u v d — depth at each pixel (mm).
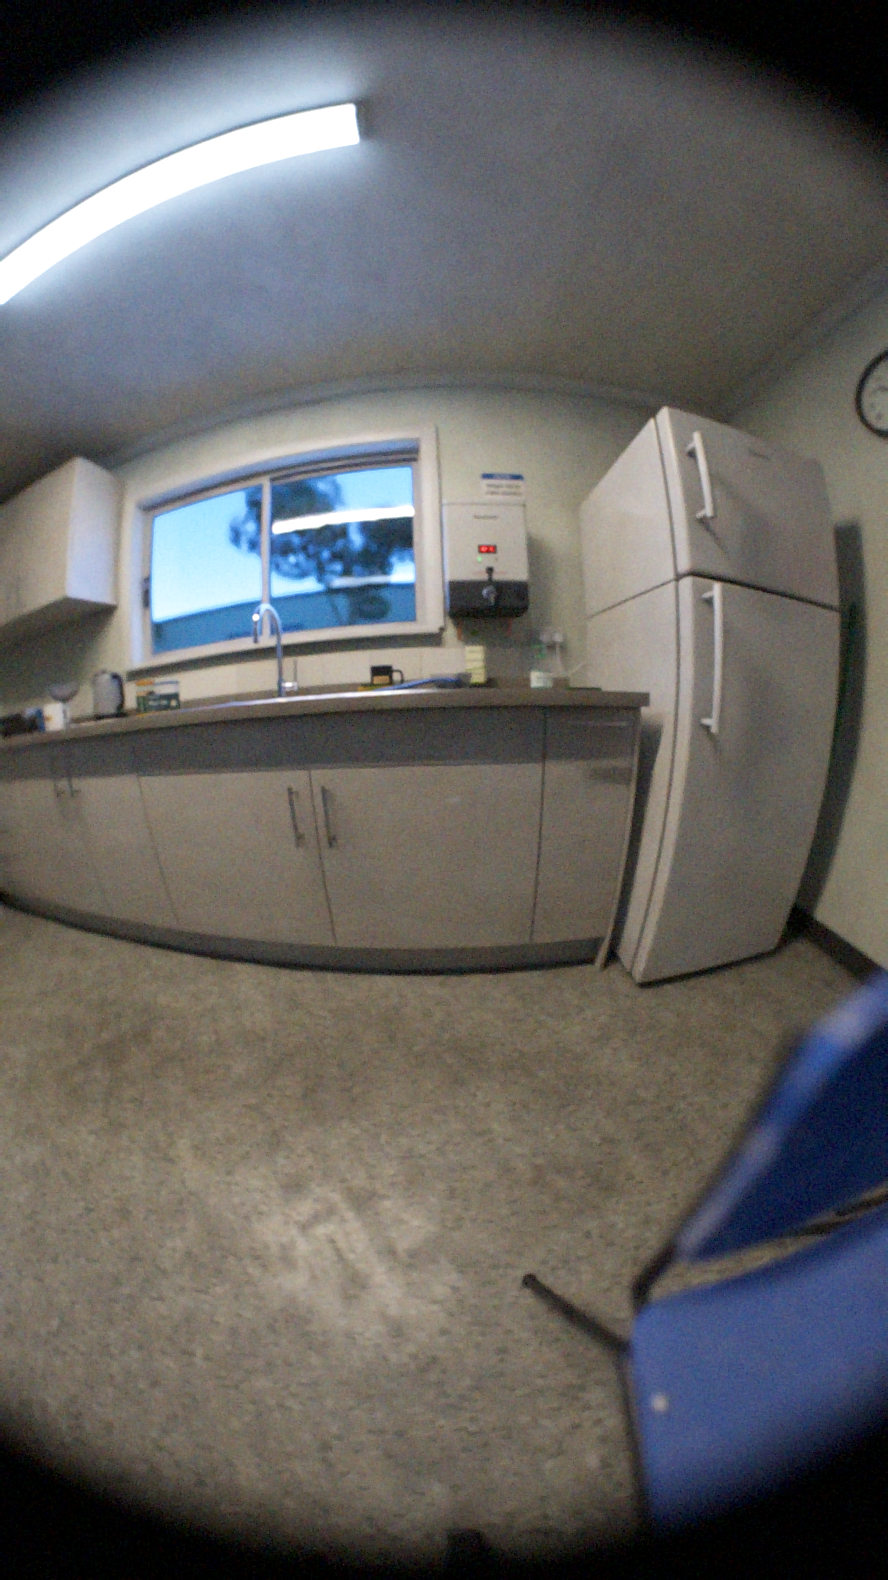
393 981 1080
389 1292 264
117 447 1052
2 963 824
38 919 1151
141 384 754
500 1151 532
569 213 301
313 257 449
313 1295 246
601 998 934
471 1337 190
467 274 551
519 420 1118
